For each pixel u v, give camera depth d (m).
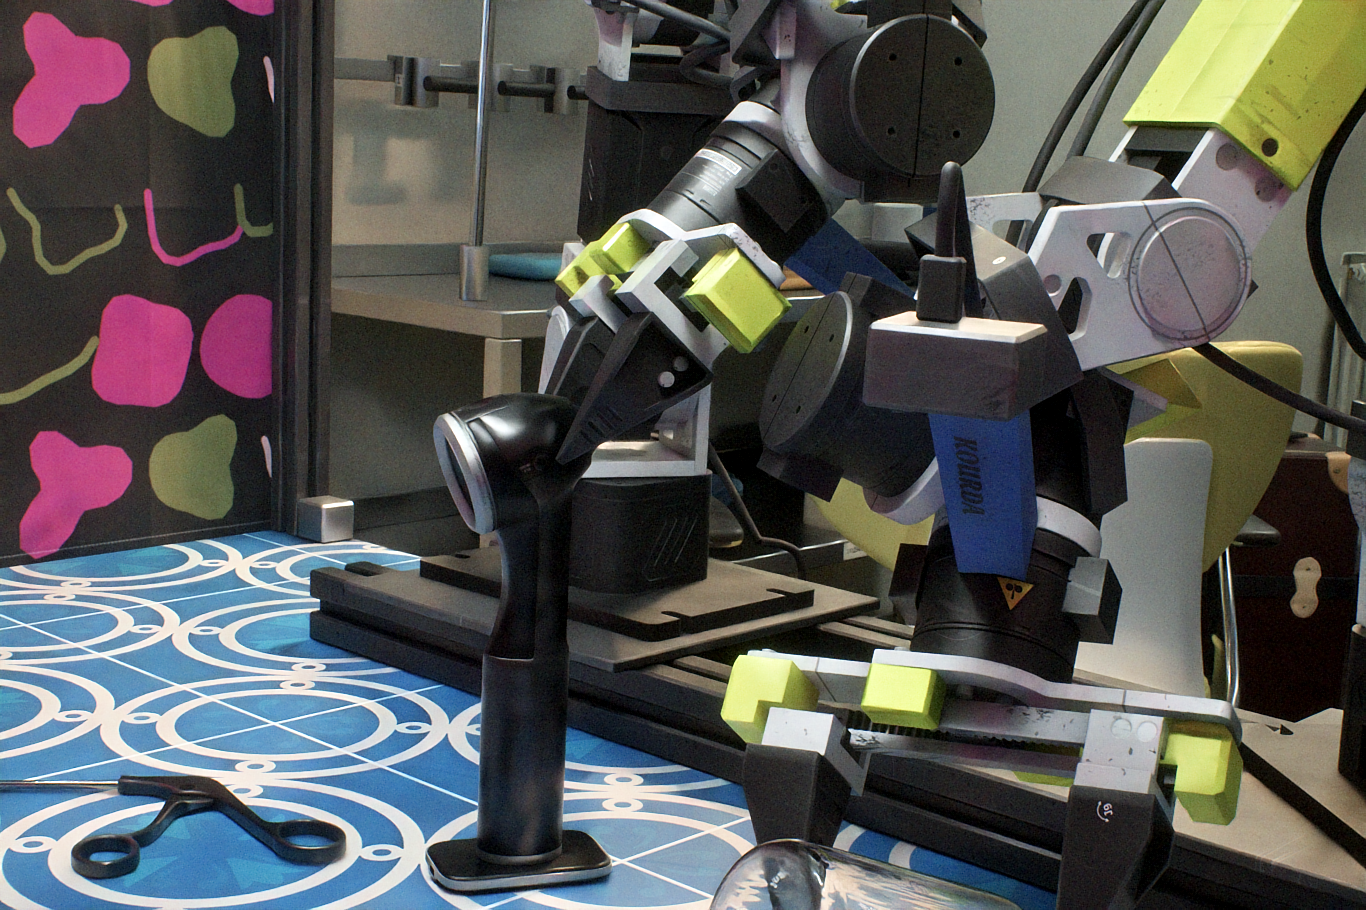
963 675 0.624
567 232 2.737
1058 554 0.638
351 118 2.444
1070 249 0.622
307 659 1.066
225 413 1.346
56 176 1.228
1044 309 0.620
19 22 1.195
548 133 2.684
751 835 0.830
